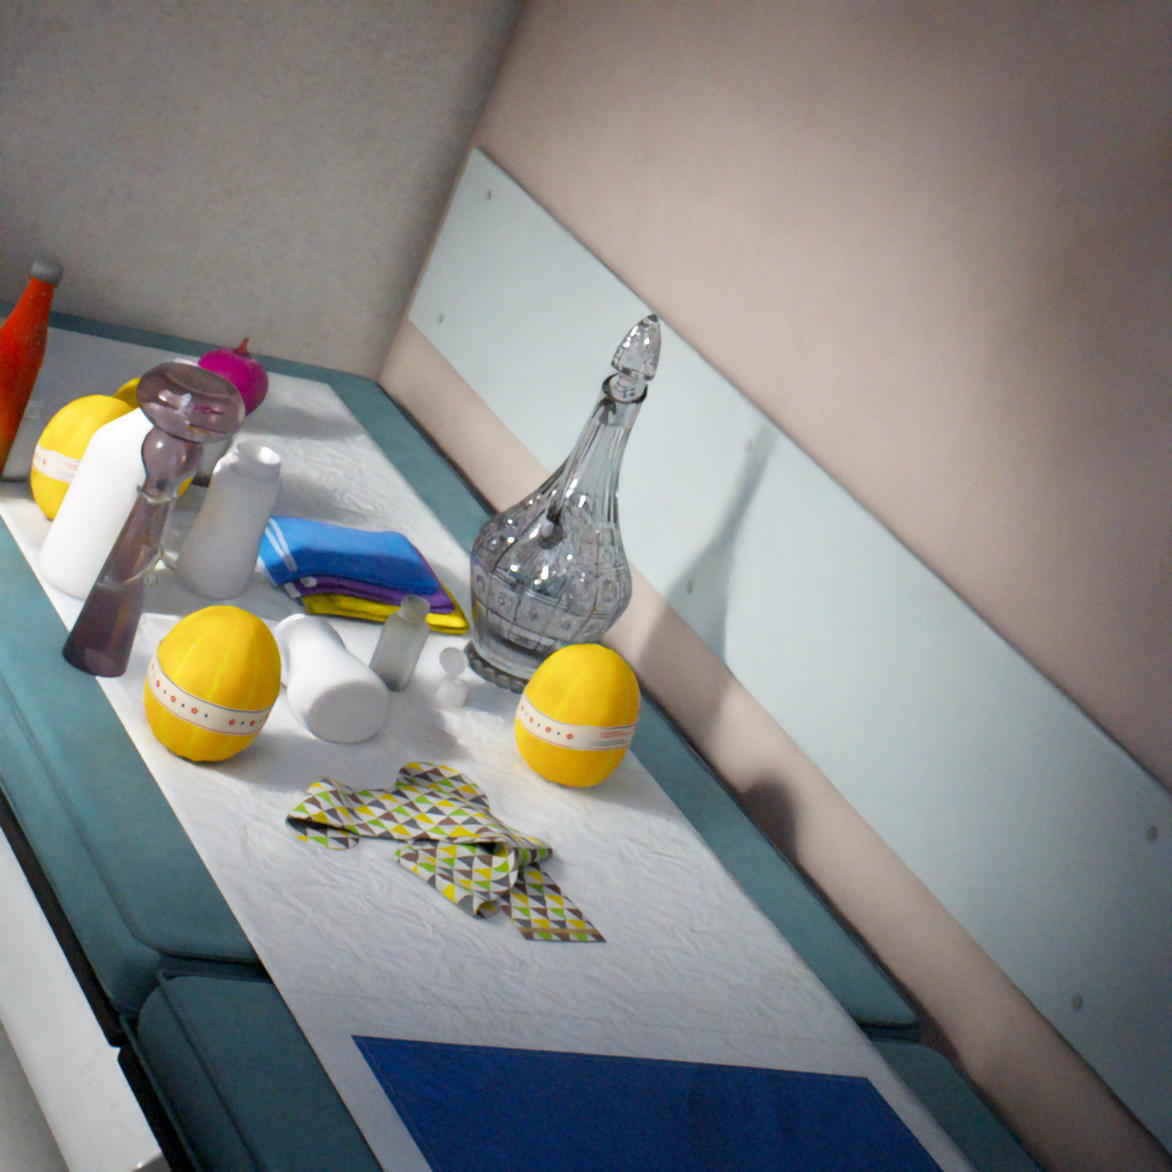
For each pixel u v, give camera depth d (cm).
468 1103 212.5
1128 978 237.7
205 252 341.5
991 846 253.4
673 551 299.0
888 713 267.7
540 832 256.2
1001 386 267.1
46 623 257.9
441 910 237.1
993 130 275.6
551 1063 221.8
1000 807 253.6
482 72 348.8
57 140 329.9
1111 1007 238.5
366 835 243.3
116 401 277.2
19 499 279.4
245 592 279.1
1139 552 248.8
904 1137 231.2
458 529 314.0
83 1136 265.3
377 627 283.0
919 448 274.2
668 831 265.8
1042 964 245.6
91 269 336.4
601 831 260.8
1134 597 248.2
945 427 272.0
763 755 282.6
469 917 237.8
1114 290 258.1
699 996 239.9
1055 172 267.5
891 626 270.0
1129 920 239.0
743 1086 229.2
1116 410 254.7
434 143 349.2
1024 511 261.1
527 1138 211.2
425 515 314.0
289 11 336.4
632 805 267.9
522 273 333.0
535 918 241.2
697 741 291.2
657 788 273.2
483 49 347.9
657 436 305.5
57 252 334.1
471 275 341.7
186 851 230.8
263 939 222.9
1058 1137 241.8
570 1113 216.4
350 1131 204.3
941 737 261.4
